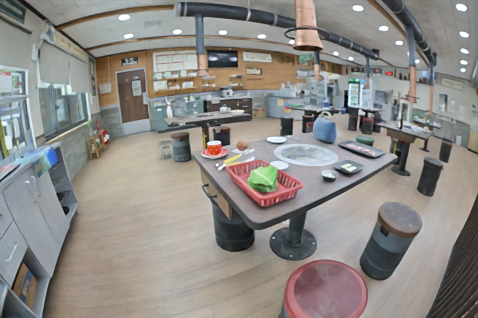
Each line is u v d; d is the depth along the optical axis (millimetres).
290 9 2718
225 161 954
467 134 3119
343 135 4435
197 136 4783
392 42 3106
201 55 2522
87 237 1376
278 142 1299
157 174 2696
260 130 5099
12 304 304
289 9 2724
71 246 1226
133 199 2046
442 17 902
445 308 265
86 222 1580
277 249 1299
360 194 1875
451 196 1372
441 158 2465
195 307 891
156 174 2697
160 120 5344
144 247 1349
